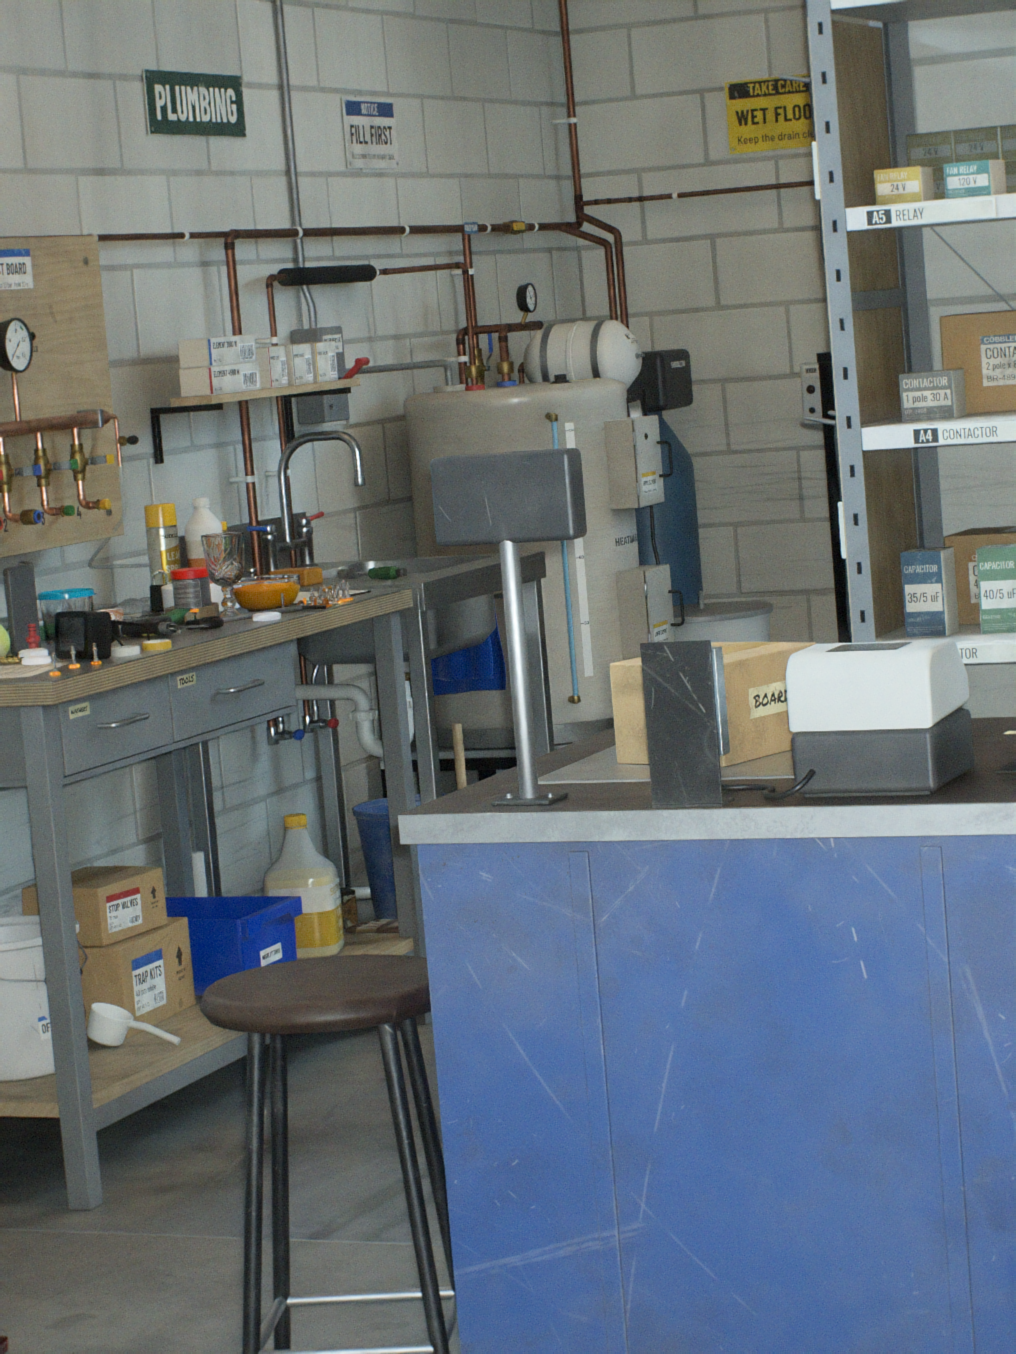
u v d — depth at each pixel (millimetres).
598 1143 3775
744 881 3676
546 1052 3792
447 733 8109
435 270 8153
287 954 6671
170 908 6811
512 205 9130
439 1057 3843
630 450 8044
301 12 7978
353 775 8098
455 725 7911
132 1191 5825
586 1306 3813
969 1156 3618
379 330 8320
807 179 9285
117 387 7107
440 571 7304
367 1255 5308
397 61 8471
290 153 7865
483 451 7985
